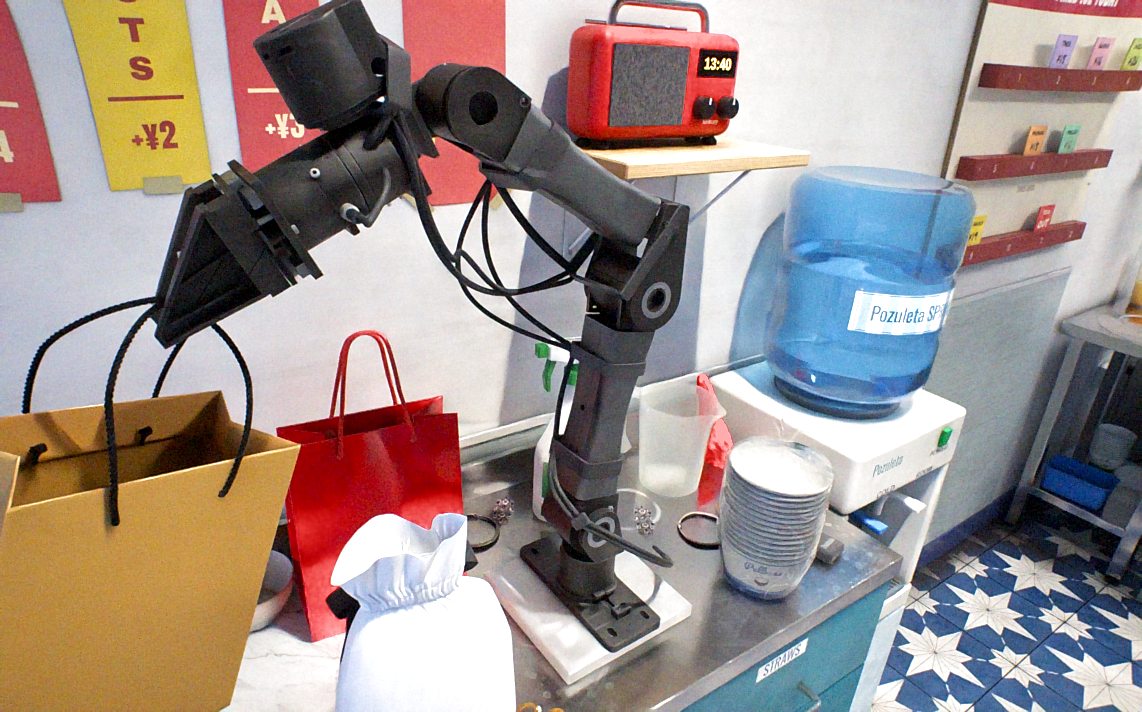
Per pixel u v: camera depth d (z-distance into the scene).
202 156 0.679
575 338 0.893
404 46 0.750
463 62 0.793
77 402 0.694
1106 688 1.830
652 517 0.996
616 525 0.763
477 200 0.608
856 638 0.964
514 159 0.538
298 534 0.716
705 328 1.207
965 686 1.803
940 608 2.065
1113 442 2.398
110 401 0.404
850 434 1.066
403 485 0.760
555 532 0.911
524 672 0.741
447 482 0.787
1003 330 1.928
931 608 2.064
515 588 0.829
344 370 0.697
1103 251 2.172
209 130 0.675
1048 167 1.631
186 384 0.750
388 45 0.463
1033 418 2.354
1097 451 2.442
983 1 1.319
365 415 0.765
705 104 0.869
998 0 1.329
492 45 0.805
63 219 0.633
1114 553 2.168
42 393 0.673
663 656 0.770
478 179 0.856
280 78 0.442
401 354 0.885
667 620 0.799
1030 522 2.481
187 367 0.744
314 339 0.813
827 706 0.999
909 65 1.263
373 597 0.543
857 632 0.958
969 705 1.748
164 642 0.506
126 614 0.465
